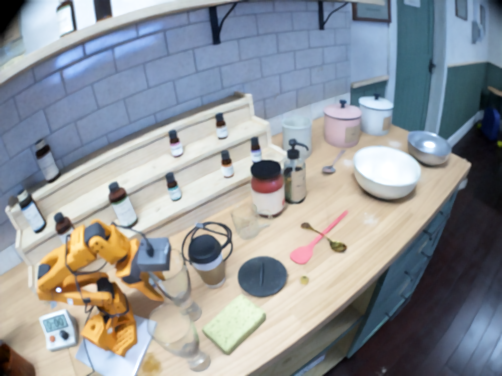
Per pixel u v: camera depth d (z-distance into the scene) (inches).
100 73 23.19
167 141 28.77
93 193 25.13
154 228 25.58
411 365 43.58
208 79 31.35
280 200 27.09
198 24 26.81
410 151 33.77
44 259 13.90
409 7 52.85
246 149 31.88
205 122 30.48
